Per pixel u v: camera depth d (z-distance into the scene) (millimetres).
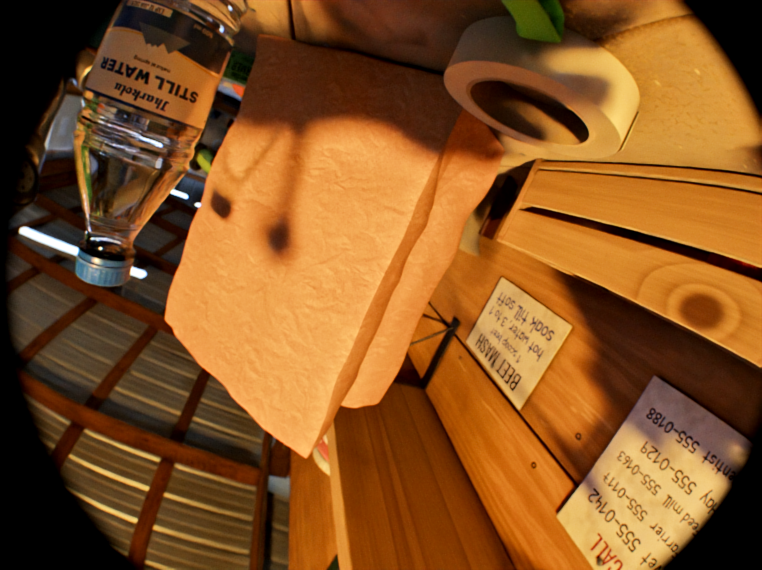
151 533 1531
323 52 303
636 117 177
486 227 542
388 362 410
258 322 333
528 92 225
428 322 873
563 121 222
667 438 310
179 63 146
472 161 357
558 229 299
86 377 2119
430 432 629
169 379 2594
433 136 263
